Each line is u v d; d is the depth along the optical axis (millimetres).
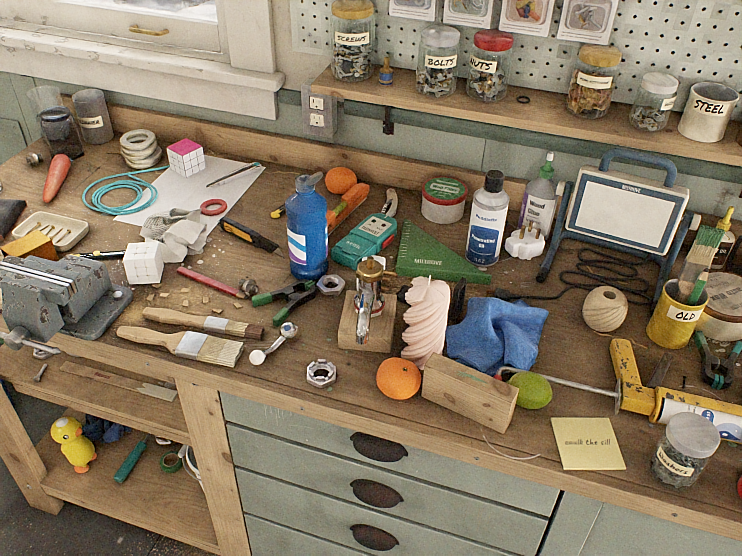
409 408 1032
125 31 1538
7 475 1944
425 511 1221
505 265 1298
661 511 930
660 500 920
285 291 1202
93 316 1150
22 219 1382
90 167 1537
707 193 1298
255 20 1354
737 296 1142
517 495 1100
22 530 1817
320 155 1511
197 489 1744
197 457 1372
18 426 1621
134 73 1539
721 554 1036
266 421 1203
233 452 1311
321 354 1113
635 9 1115
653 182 1146
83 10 1539
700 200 1311
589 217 1206
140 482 1756
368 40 1235
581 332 1163
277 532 1471
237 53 1415
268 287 1237
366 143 1477
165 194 1459
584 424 1010
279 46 1396
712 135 1122
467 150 1407
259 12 1340
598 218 1199
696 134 1128
